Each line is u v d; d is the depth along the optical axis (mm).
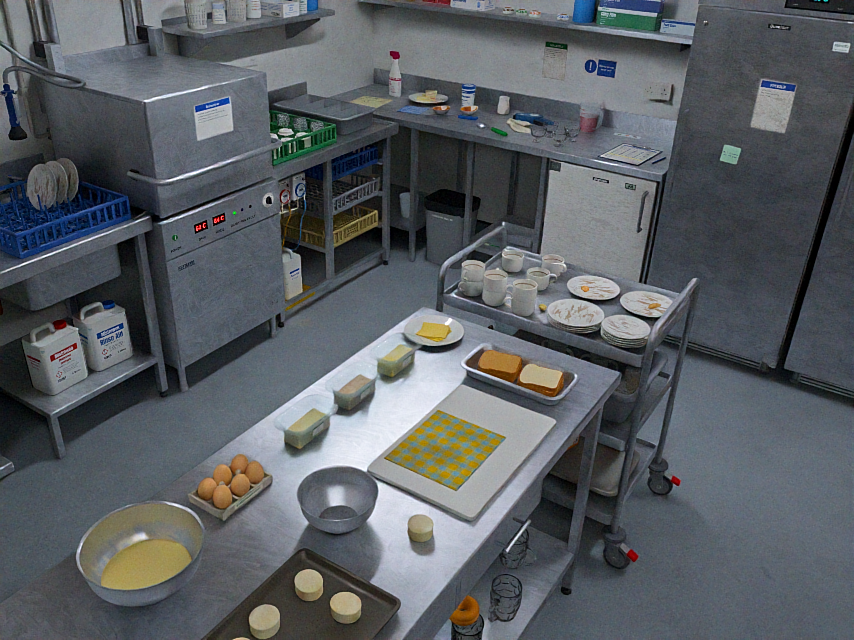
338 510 1812
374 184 4800
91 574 1566
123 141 3246
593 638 2621
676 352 4219
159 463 3319
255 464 1858
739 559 2946
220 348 4120
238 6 4026
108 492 3158
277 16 4241
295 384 3854
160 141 3189
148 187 3277
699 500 3219
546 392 2206
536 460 1994
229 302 3794
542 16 4494
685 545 2999
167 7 3902
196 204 3449
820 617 2724
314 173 4499
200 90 3284
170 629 1523
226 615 1555
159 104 3133
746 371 4076
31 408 3280
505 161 5150
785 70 3367
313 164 4088
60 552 2878
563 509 3150
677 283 4019
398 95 5133
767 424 3684
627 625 2671
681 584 2833
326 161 4231
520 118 4690
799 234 3602
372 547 1722
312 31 4814
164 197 3290
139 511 1664
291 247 5220
